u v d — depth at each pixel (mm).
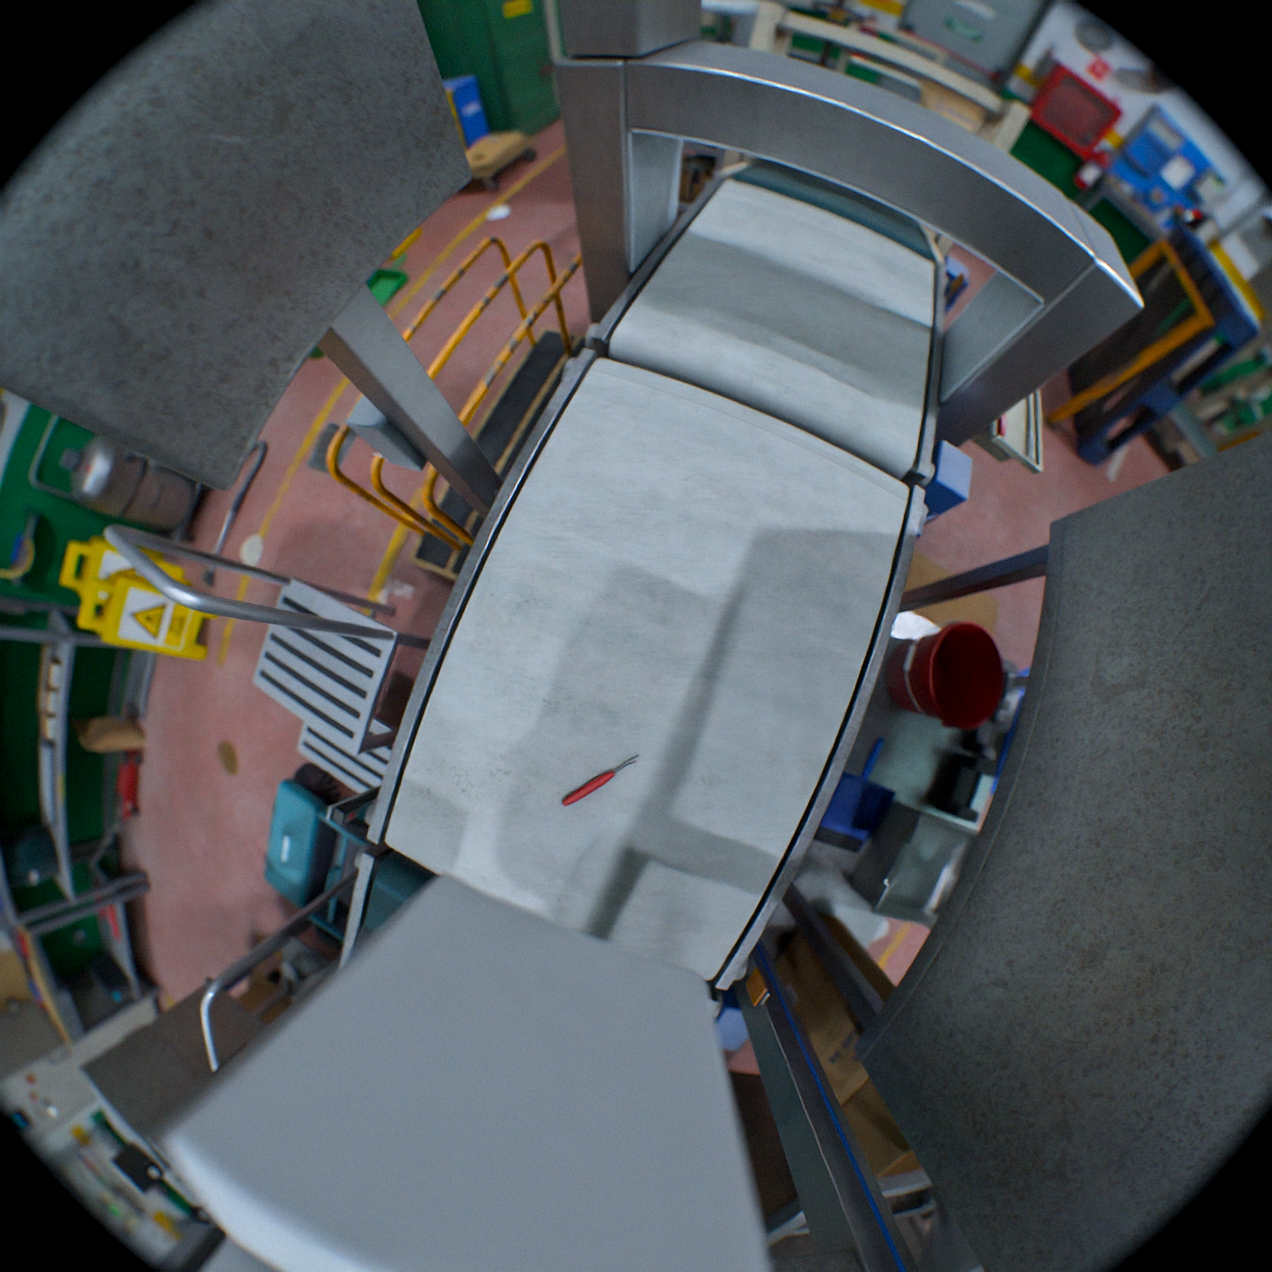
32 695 696
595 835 564
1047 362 378
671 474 594
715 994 566
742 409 602
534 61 952
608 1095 92
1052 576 447
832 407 600
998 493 1304
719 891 557
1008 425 570
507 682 578
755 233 631
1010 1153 121
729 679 575
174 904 1223
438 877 181
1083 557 387
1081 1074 125
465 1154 55
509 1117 73
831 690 573
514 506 593
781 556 585
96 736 984
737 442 596
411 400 398
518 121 1307
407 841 565
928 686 810
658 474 594
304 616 519
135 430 125
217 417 182
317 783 1214
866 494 590
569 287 1374
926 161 219
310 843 1061
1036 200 187
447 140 185
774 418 611
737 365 606
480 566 601
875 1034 402
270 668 786
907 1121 252
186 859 1241
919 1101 262
